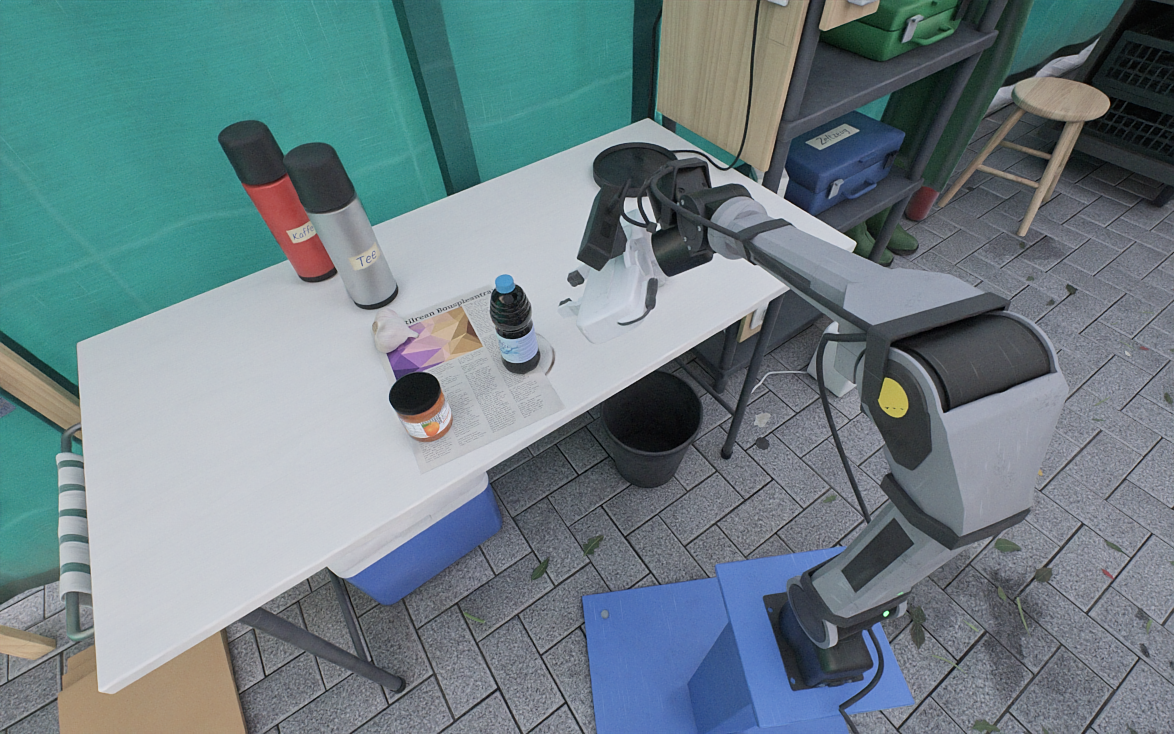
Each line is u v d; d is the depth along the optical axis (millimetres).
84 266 960
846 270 355
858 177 1416
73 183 885
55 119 830
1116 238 2051
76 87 826
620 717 1131
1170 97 1932
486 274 934
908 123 1524
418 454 708
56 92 815
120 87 850
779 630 585
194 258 1077
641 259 621
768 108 980
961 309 300
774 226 432
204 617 589
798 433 1567
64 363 1033
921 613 1243
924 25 1130
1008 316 303
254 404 774
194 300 925
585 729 1131
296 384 795
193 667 1208
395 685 1152
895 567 367
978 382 277
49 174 858
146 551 640
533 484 1500
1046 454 1488
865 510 492
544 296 892
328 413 758
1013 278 1937
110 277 996
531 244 982
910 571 361
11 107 789
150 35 811
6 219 860
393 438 727
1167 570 1282
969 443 277
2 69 764
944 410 276
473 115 1215
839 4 831
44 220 889
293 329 869
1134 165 2052
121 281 1012
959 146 1428
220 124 924
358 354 828
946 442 273
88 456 730
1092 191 2248
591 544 1381
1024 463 294
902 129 1539
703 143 1721
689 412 1397
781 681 558
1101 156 2120
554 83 1253
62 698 1180
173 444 736
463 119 1091
